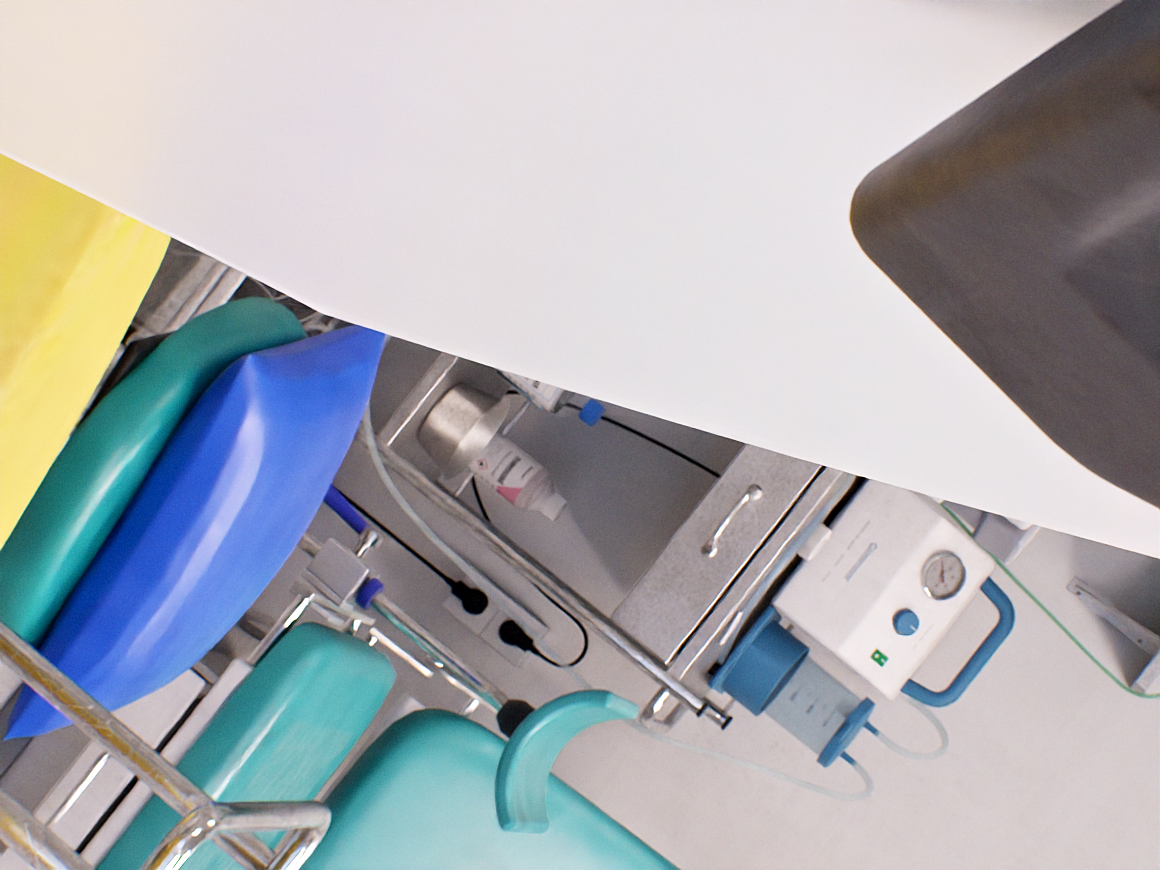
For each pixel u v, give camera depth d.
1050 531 4.651
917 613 4.367
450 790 3.772
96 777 3.286
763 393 0.259
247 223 0.288
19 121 0.278
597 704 3.134
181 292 4.032
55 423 1.248
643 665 4.191
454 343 0.323
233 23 0.167
